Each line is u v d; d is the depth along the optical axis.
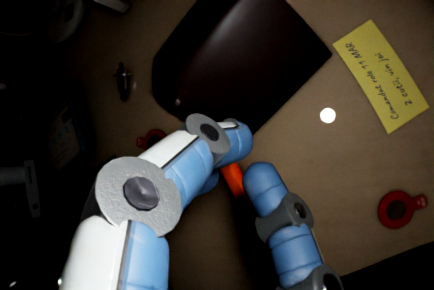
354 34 0.194
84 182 0.369
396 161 0.187
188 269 0.294
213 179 0.100
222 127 0.081
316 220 0.224
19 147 0.491
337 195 0.214
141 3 0.300
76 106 0.349
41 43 0.430
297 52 0.203
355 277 0.627
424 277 0.534
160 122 0.295
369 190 0.200
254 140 0.247
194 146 0.063
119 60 0.321
